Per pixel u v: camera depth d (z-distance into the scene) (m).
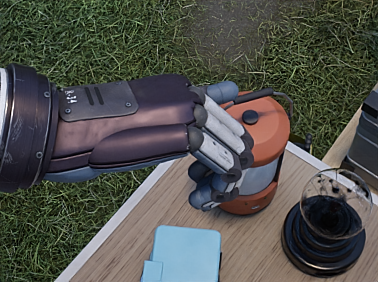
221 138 0.378
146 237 0.816
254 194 0.792
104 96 0.372
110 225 0.825
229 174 0.371
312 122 1.740
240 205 0.800
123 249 0.808
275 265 0.790
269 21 1.937
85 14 1.973
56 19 1.979
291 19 1.964
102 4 2.013
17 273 1.533
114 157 0.351
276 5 1.995
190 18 1.976
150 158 0.353
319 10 1.965
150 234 0.818
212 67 1.870
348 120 1.760
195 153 0.360
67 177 0.355
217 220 0.827
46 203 1.639
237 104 0.697
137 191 0.852
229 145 0.381
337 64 1.866
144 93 0.377
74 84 1.851
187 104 0.369
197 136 0.357
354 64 1.864
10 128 0.333
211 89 0.431
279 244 0.805
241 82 1.834
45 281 1.527
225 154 0.368
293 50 1.898
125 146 0.352
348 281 0.775
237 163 0.373
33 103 0.341
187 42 1.925
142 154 0.352
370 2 1.994
